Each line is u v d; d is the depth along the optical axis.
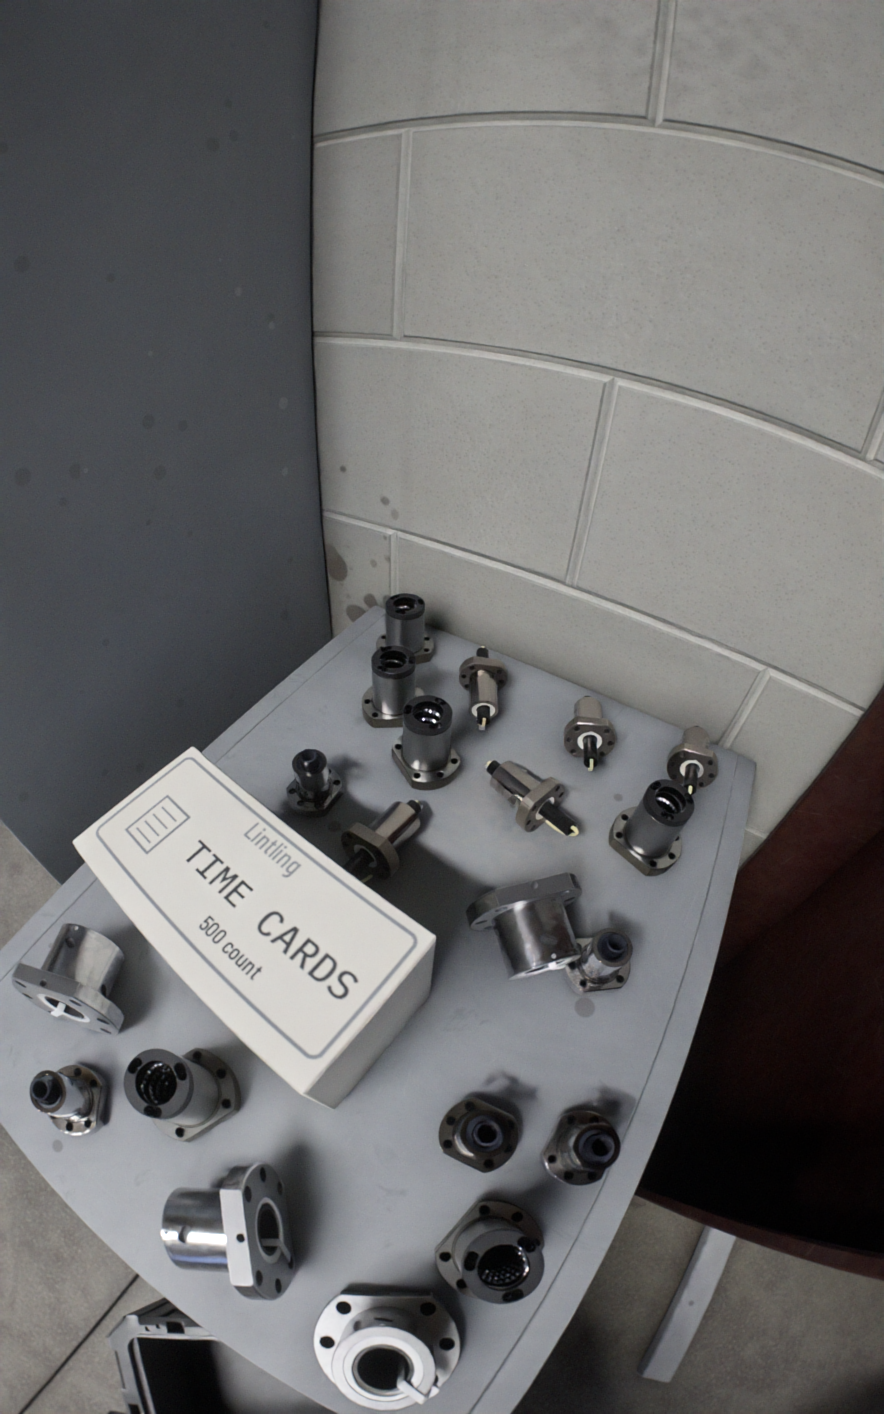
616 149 0.233
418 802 0.423
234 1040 0.296
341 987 0.231
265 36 0.191
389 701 0.481
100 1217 0.196
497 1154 0.229
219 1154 0.242
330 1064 0.206
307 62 0.234
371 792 0.447
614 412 0.373
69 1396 0.293
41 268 0.205
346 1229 0.221
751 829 0.562
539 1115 0.277
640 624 0.483
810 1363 0.392
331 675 0.546
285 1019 0.217
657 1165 0.519
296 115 0.269
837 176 0.176
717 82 0.167
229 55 0.187
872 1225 0.177
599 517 0.438
